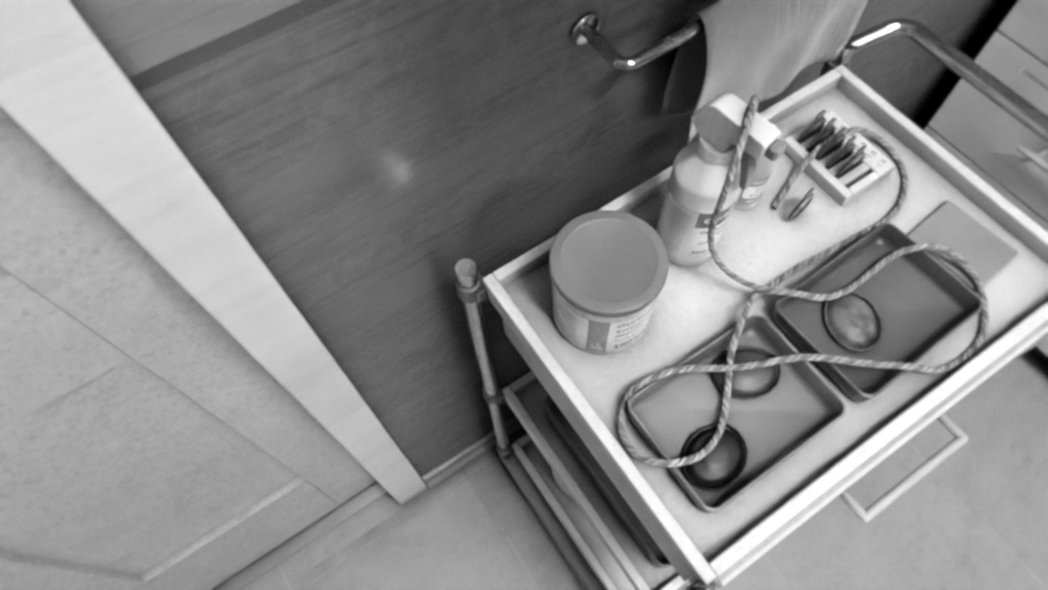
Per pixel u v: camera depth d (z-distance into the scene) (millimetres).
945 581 1364
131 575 1144
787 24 681
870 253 757
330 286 726
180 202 514
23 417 720
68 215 553
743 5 645
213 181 532
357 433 1027
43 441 766
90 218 566
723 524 637
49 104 406
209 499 1107
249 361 852
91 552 1016
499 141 705
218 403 883
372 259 732
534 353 704
